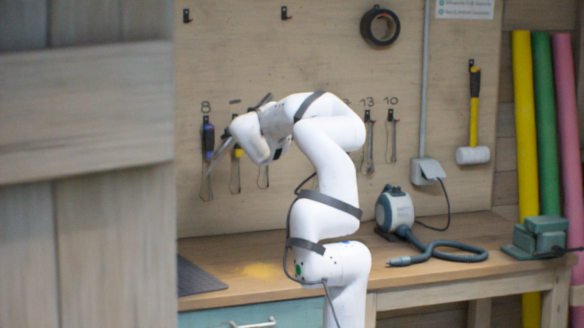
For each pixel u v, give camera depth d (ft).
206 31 11.440
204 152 11.761
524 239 11.557
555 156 13.006
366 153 12.447
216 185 11.902
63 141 2.869
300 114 9.136
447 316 13.631
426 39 12.302
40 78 2.794
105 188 3.051
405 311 13.397
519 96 12.876
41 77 2.794
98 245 3.078
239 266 11.093
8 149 2.787
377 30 12.126
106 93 2.908
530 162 12.908
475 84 12.562
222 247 11.648
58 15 2.858
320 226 8.696
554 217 11.456
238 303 10.382
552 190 13.003
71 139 2.881
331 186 8.798
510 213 13.592
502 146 13.316
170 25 3.050
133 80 2.944
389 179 12.632
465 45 12.559
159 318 3.243
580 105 13.403
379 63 12.232
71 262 3.041
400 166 12.641
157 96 2.996
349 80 12.154
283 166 12.126
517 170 13.488
